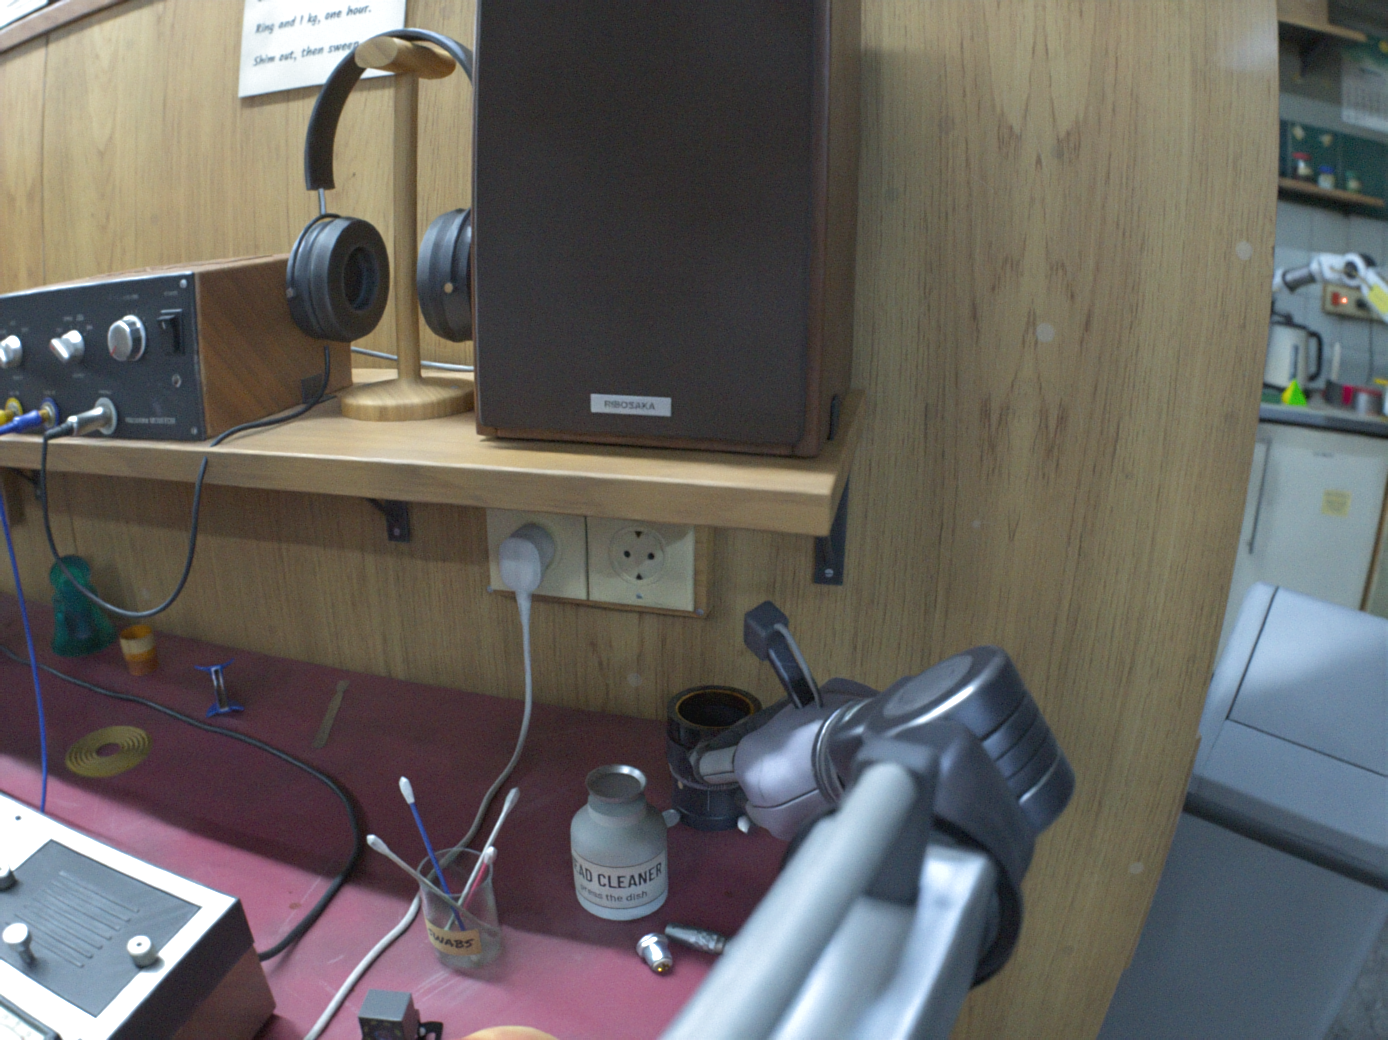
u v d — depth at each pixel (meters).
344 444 0.511
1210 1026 1.042
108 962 0.355
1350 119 2.416
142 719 0.740
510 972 0.510
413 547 0.808
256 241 0.750
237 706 0.770
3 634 0.868
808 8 0.401
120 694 0.766
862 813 0.217
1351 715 0.940
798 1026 0.205
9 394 0.553
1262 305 0.603
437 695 0.830
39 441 0.538
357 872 0.585
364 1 0.661
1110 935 0.790
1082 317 0.638
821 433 0.485
